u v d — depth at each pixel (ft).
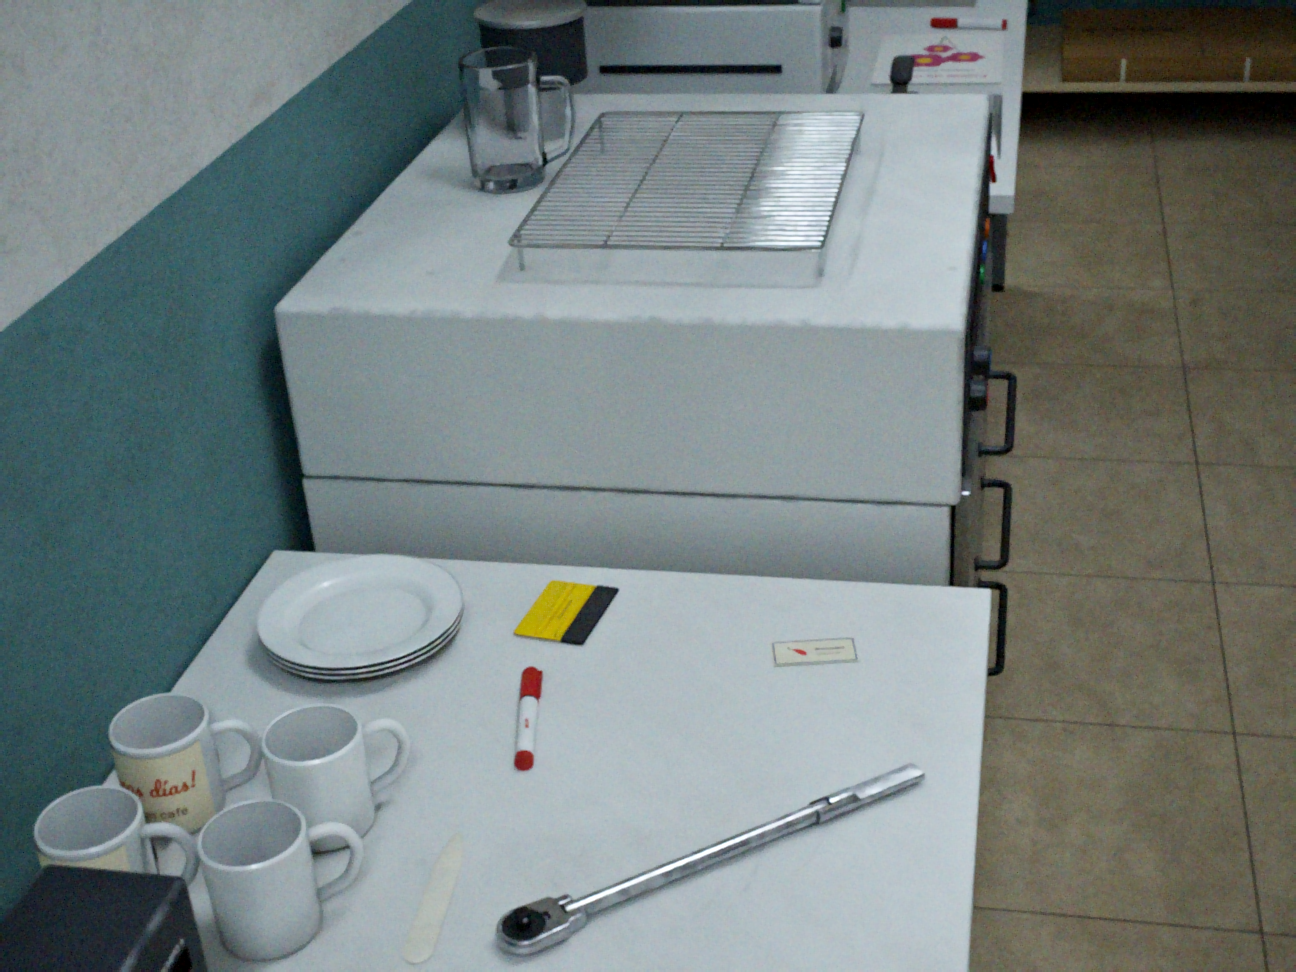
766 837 4.663
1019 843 8.543
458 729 5.224
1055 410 12.489
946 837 4.677
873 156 6.902
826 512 5.893
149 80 5.222
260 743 4.887
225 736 5.263
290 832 4.517
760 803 4.845
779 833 4.679
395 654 5.404
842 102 7.537
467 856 4.725
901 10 10.849
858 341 5.568
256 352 6.035
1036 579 10.585
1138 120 17.973
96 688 5.073
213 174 5.658
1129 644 9.939
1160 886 8.225
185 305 5.508
